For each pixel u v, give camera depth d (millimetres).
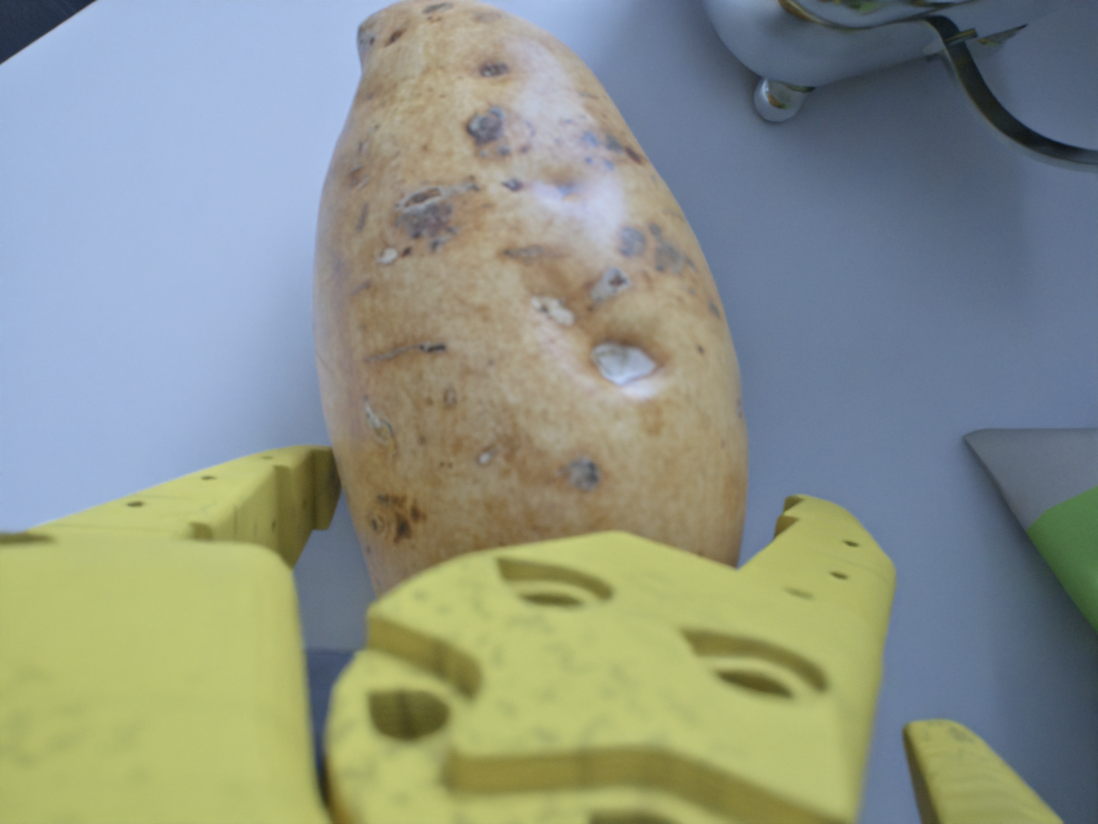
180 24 128
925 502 140
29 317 116
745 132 146
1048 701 138
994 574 140
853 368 142
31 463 112
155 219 122
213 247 123
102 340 117
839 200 148
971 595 139
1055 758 136
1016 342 150
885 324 145
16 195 118
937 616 136
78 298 117
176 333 119
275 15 132
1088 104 165
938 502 141
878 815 128
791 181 147
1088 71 167
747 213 143
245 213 125
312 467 103
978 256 152
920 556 138
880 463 140
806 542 82
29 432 113
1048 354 151
